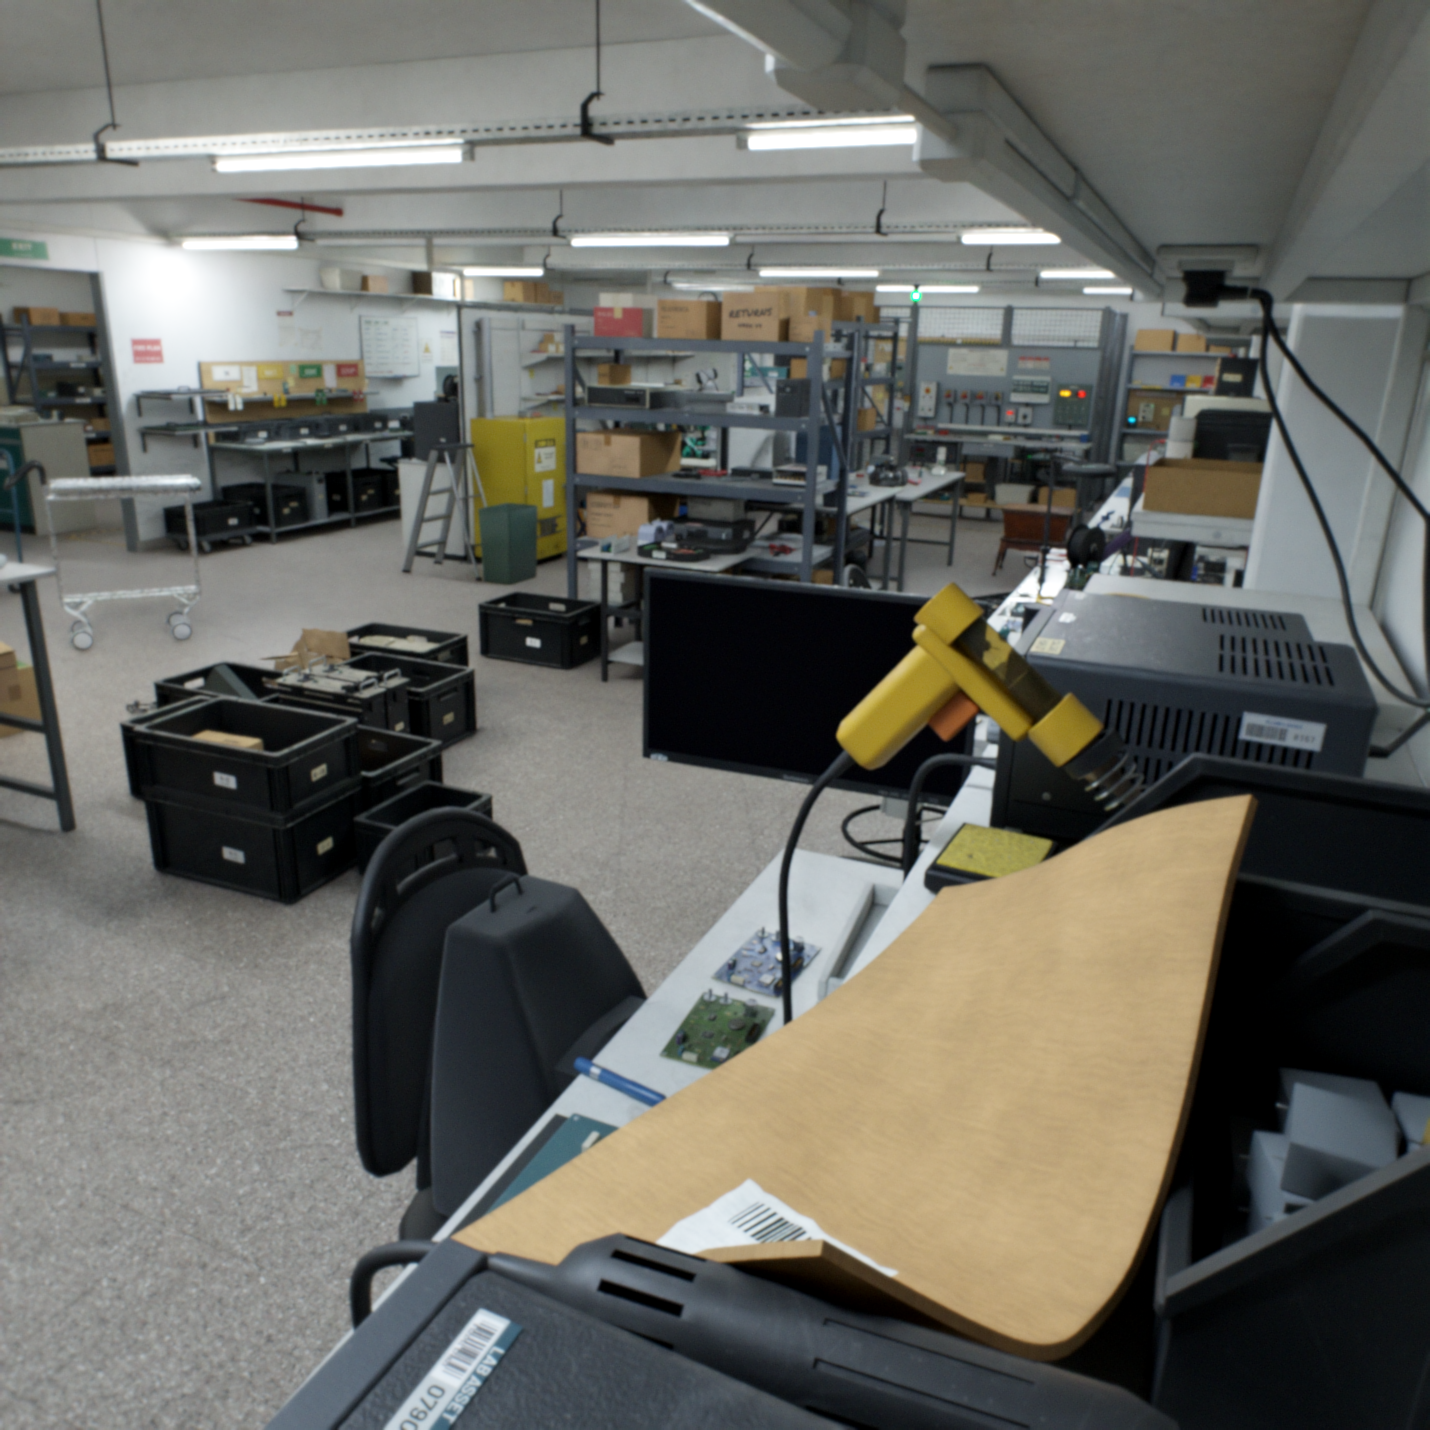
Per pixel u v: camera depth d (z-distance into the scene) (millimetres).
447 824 1544
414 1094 1465
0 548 9239
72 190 6966
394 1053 1417
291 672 5244
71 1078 2813
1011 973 454
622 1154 453
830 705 1622
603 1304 284
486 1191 1131
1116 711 673
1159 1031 376
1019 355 11715
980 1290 347
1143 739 672
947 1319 292
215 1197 2443
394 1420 178
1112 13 309
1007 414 11878
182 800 3721
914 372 12180
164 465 9348
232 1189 2467
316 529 10492
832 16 240
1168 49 344
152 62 6009
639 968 3370
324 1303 2185
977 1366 266
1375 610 1504
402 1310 198
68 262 8320
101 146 4534
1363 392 1554
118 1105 2721
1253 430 2509
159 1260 2275
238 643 6681
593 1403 182
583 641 6439
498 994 1367
